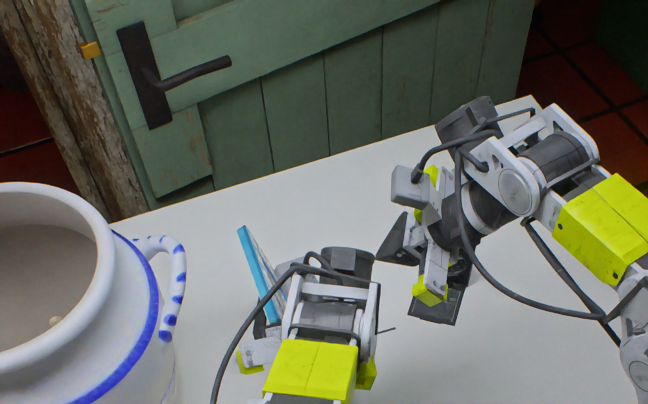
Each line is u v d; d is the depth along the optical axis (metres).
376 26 1.256
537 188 0.607
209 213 1.129
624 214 0.592
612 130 2.480
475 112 0.661
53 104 1.430
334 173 1.172
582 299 0.623
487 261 1.084
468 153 0.643
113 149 1.357
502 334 1.019
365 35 1.277
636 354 0.611
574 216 0.591
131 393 0.793
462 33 1.413
